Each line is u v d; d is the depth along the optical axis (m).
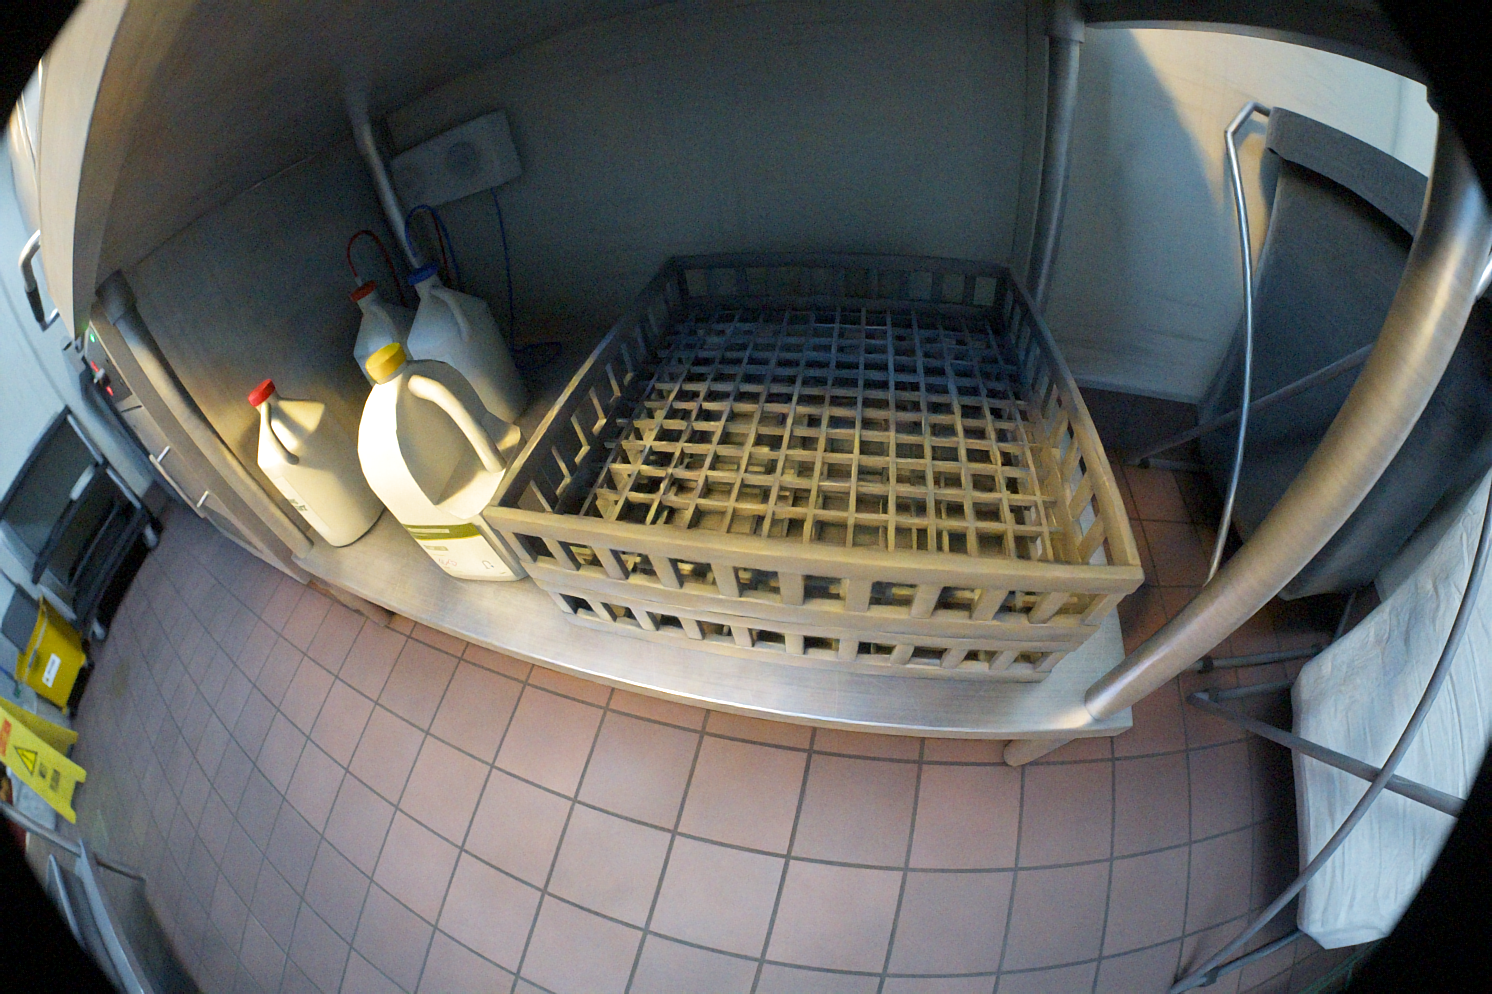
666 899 0.474
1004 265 0.559
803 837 0.520
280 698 0.702
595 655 0.480
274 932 0.323
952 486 0.568
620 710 0.682
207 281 0.438
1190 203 0.475
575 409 0.475
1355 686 0.183
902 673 0.410
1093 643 0.395
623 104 0.636
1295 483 0.140
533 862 0.514
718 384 0.579
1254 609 0.174
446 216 0.845
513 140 0.703
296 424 0.520
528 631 0.508
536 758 0.632
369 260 0.786
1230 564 0.194
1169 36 0.296
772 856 0.507
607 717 0.675
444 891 0.467
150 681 0.696
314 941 0.341
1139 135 0.442
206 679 0.723
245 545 0.763
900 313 0.659
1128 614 0.633
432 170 0.689
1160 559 0.682
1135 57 0.353
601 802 0.580
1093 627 0.293
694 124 0.648
